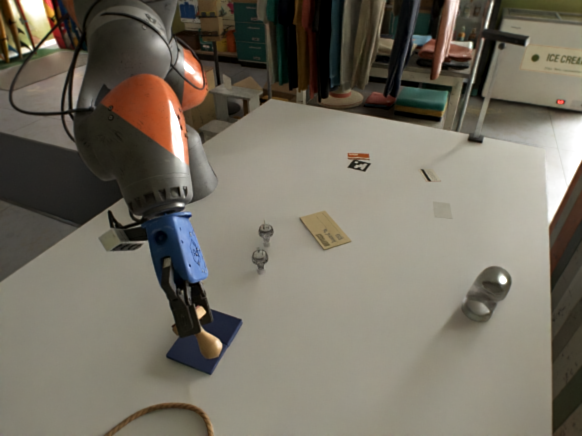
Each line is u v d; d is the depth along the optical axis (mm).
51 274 1032
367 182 1371
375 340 852
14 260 2269
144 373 797
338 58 2312
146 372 799
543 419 702
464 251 1076
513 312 903
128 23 600
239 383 777
